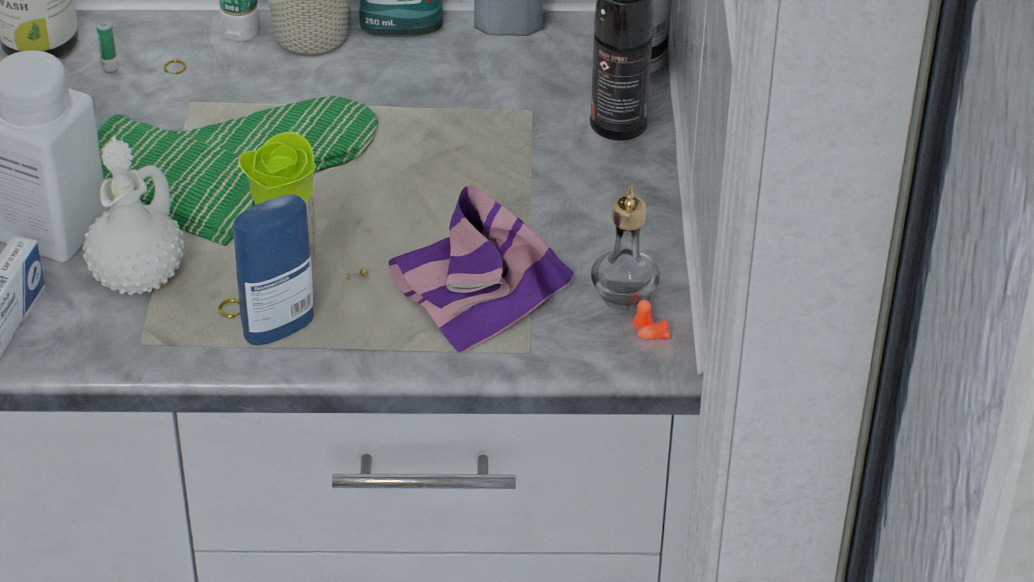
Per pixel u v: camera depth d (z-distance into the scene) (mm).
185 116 2017
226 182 1927
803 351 1595
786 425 1646
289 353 1796
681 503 1902
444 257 1862
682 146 1982
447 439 1846
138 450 1856
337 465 1867
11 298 1788
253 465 1867
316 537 1928
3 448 1855
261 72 2065
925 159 1444
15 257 1801
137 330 1815
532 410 1787
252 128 1991
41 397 1779
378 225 1907
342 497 1894
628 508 1902
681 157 1974
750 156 1483
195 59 2079
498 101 2034
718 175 1675
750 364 1604
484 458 1854
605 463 1865
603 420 1830
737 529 1722
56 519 1914
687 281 1860
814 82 1435
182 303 1837
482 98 2038
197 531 1923
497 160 1972
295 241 1749
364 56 2083
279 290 1769
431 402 1781
